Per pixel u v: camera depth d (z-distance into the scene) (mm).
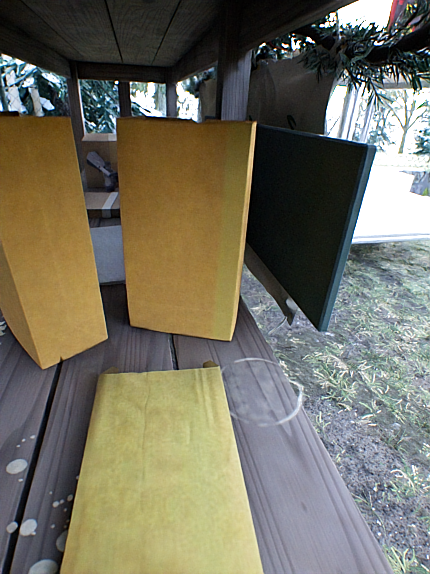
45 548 235
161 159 359
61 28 834
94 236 757
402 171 2585
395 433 678
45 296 359
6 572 228
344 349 915
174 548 226
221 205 371
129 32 853
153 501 252
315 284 432
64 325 390
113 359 415
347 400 744
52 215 333
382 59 375
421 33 316
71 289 379
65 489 272
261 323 1008
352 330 996
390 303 1141
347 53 431
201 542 229
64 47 1135
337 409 728
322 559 237
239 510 247
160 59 1343
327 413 717
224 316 438
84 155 1157
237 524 239
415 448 648
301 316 1052
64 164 324
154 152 356
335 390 778
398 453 637
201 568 216
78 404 350
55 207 332
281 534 251
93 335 427
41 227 329
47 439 312
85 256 377
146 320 465
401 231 1178
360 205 348
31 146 297
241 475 271
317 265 424
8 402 347
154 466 275
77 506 247
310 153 421
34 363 401
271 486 283
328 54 459
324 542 247
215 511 246
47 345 383
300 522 259
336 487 285
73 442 311
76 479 280
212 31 761
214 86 1133
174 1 579
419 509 545
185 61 1171
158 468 274
